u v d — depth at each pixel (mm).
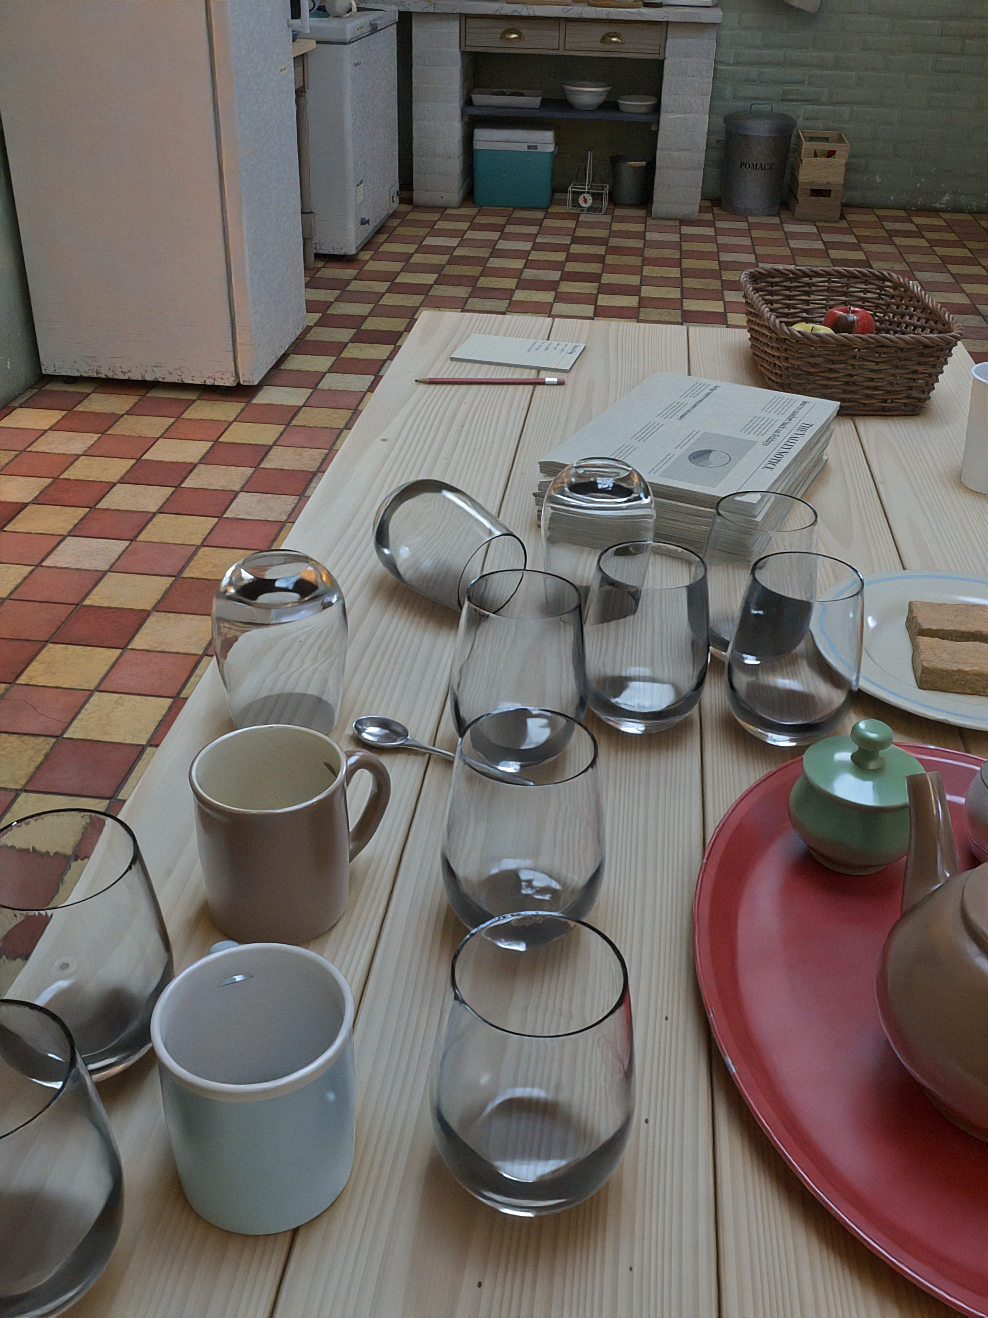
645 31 5552
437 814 802
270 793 735
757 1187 576
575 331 1696
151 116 3356
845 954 703
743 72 6063
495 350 1603
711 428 1208
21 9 3260
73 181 3464
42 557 2826
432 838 782
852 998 675
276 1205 538
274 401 3718
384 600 1041
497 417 1411
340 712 898
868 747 725
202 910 722
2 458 3299
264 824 651
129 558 2831
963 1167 586
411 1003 666
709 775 845
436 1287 531
